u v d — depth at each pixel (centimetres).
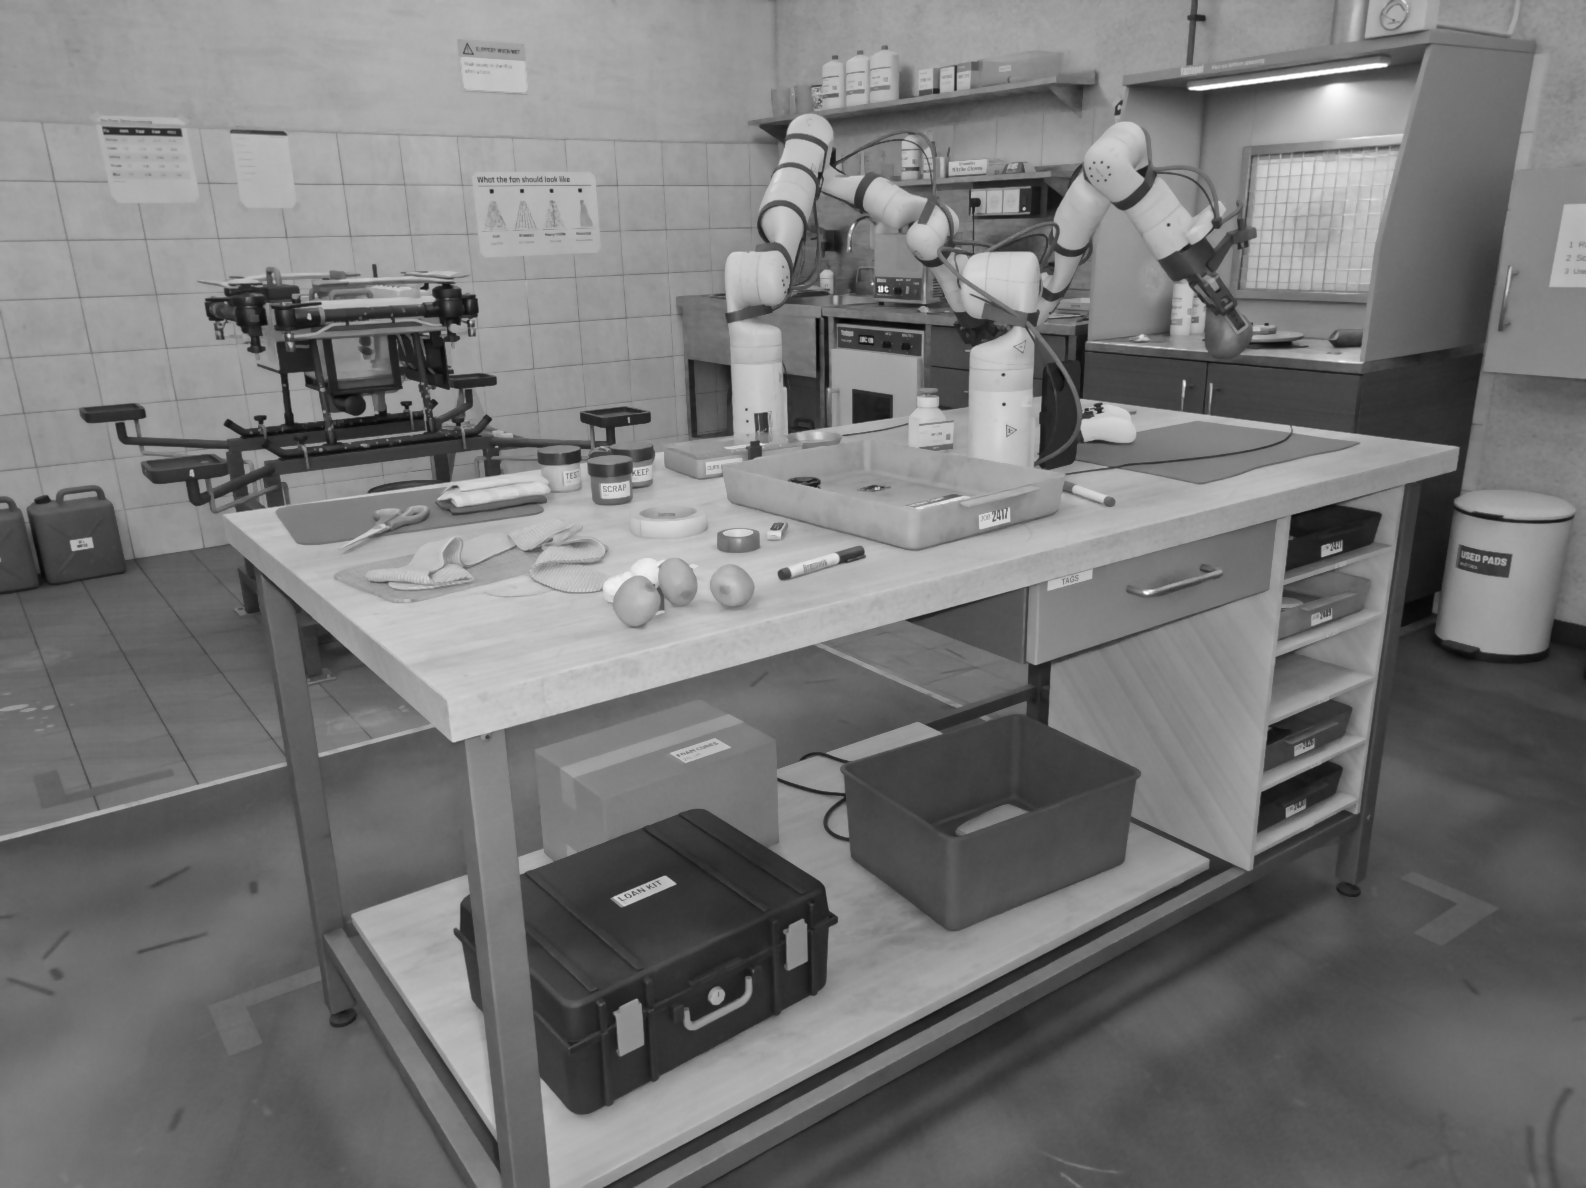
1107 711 219.8
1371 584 208.2
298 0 467.4
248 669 356.3
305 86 475.5
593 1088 145.7
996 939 180.5
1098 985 201.7
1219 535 170.5
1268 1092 177.0
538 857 206.9
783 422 215.3
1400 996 197.9
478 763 110.5
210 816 267.4
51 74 428.3
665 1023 150.6
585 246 559.4
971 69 474.1
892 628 378.6
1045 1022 192.7
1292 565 190.6
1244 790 198.7
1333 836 216.8
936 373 450.5
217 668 357.8
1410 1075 180.2
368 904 230.9
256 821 264.6
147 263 458.1
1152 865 200.1
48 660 367.9
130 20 438.0
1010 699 277.6
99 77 436.5
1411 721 302.2
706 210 592.5
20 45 421.6
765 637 122.0
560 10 527.4
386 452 358.3
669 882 166.7
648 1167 165.3
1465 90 313.6
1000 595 155.6
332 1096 180.6
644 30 552.1
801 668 346.5
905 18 517.9
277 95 470.6
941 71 488.7
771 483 163.0
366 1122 175.2
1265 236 386.2
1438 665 338.4
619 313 577.7
